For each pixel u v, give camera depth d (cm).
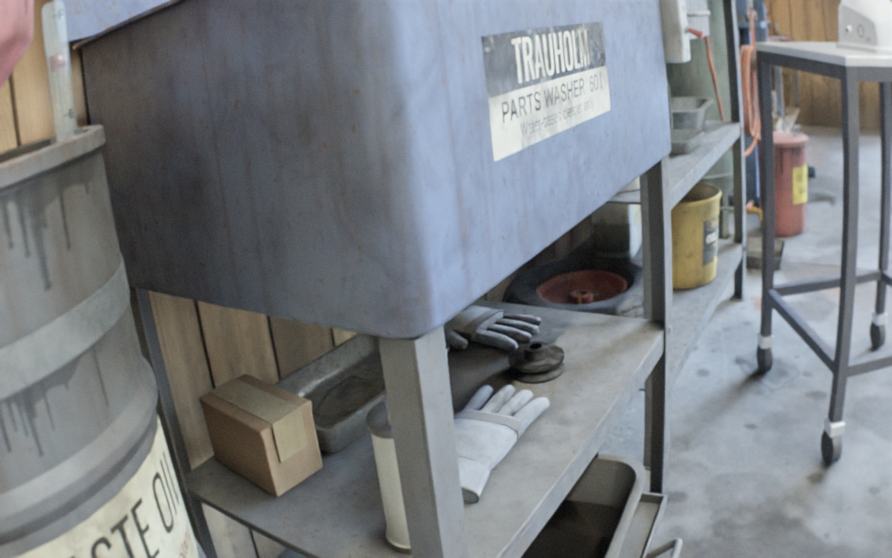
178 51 63.4
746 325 192.7
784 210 254.0
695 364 177.4
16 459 42.4
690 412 156.6
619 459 116.2
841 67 106.1
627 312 149.8
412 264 55.1
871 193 296.5
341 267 57.8
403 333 56.3
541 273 175.8
